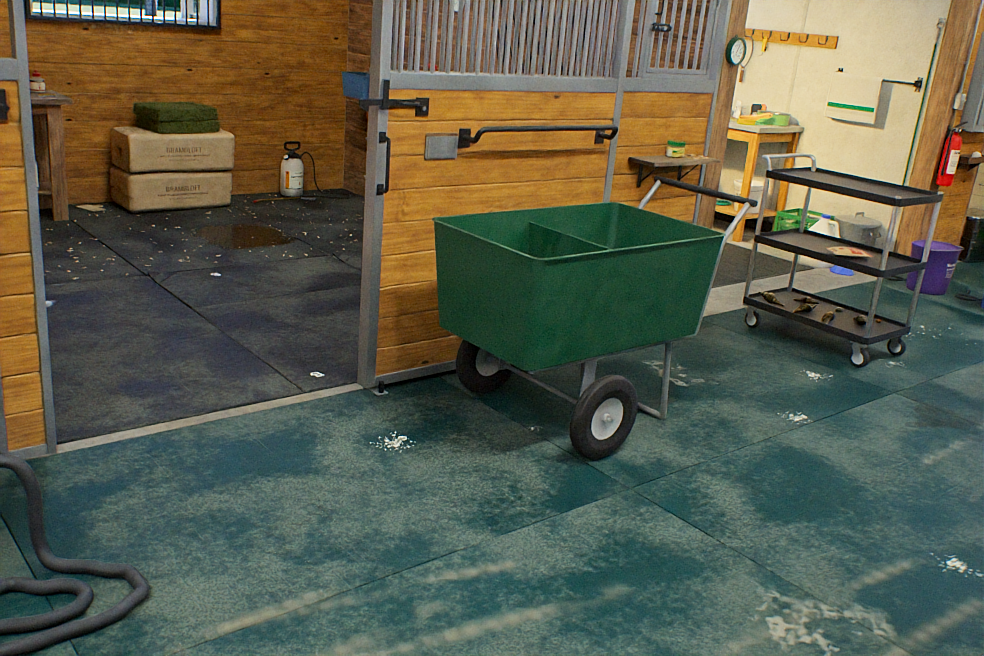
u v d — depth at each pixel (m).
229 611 2.479
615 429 3.517
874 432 3.971
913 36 6.513
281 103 7.291
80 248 5.518
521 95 3.926
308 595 2.573
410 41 3.606
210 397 3.711
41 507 2.517
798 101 7.272
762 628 2.608
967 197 6.990
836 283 6.296
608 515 3.123
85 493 2.973
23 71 2.782
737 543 3.024
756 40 7.460
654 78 4.505
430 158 3.725
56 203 6.027
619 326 3.463
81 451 3.228
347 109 7.636
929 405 4.322
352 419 3.654
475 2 3.737
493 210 4.026
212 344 4.250
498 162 3.960
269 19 7.024
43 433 3.163
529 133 4.020
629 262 3.354
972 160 6.576
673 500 3.259
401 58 3.520
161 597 2.510
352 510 3.014
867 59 6.794
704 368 4.530
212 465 3.214
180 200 6.580
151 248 5.647
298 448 3.386
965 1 6.199
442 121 3.721
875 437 3.922
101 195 6.649
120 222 6.166
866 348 5.035
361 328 3.897
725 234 3.667
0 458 2.451
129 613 2.436
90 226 6.006
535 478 3.325
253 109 7.163
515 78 3.872
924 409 4.269
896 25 6.594
